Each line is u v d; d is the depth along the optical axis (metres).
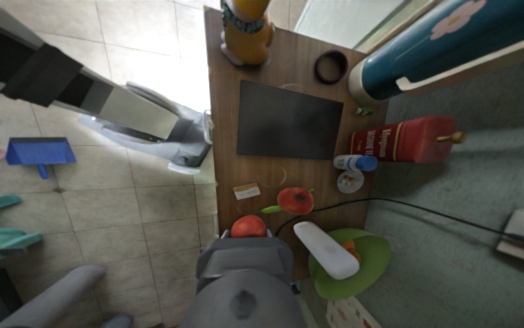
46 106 0.180
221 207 0.237
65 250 0.811
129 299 0.981
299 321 0.067
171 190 0.906
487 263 0.188
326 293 0.268
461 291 0.211
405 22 0.254
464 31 0.133
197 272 0.132
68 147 0.711
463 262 0.208
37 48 0.165
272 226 0.276
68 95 0.218
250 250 0.138
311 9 0.583
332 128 0.255
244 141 0.214
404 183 0.276
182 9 0.732
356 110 0.261
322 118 0.245
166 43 0.743
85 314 0.919
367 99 0.254
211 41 0.183
